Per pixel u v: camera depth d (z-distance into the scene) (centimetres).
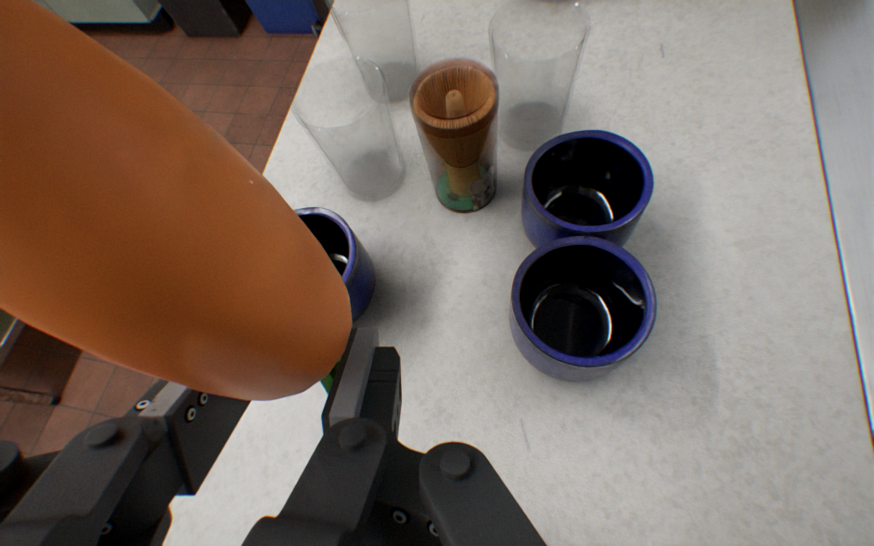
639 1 46.0
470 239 37.3
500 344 33.2
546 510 28.3
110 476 7.1
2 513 7.1
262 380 8.3
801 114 37.6
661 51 42.7
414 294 36.0
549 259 29.7
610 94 41.5
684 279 33.2
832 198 34.1
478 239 37.2
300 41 194.6
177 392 9.2
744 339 30.8
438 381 32.8
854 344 29.9
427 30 49.0
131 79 5.7
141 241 5.5
